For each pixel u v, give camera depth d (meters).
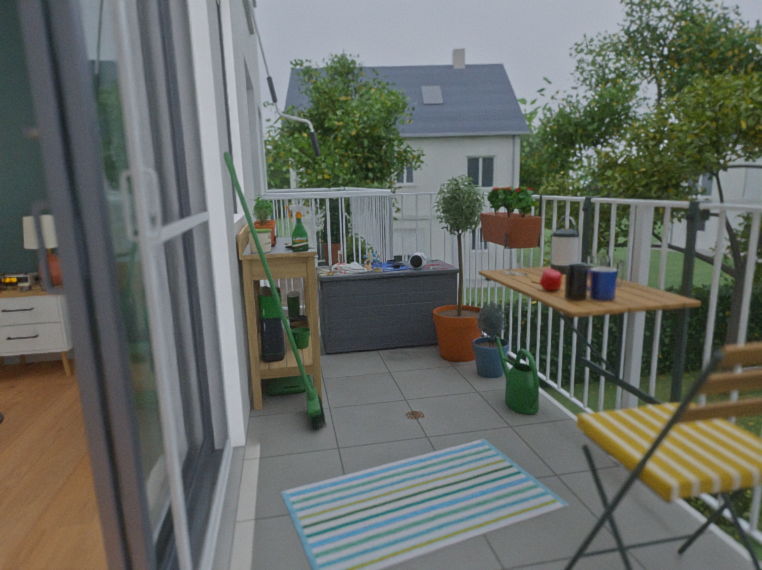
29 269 3.245
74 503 1.831
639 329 1.879
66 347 3.022
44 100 0.944
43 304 2.951
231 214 2.266
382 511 1.737
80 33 0.977
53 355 3.364
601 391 2.126
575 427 2.290
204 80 1.894
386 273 3.289
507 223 2.486
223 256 2.033
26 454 2.180
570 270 1.564
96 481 1.103
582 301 1.582
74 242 1.001
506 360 2.657
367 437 2.249
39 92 0.940
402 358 3.235
